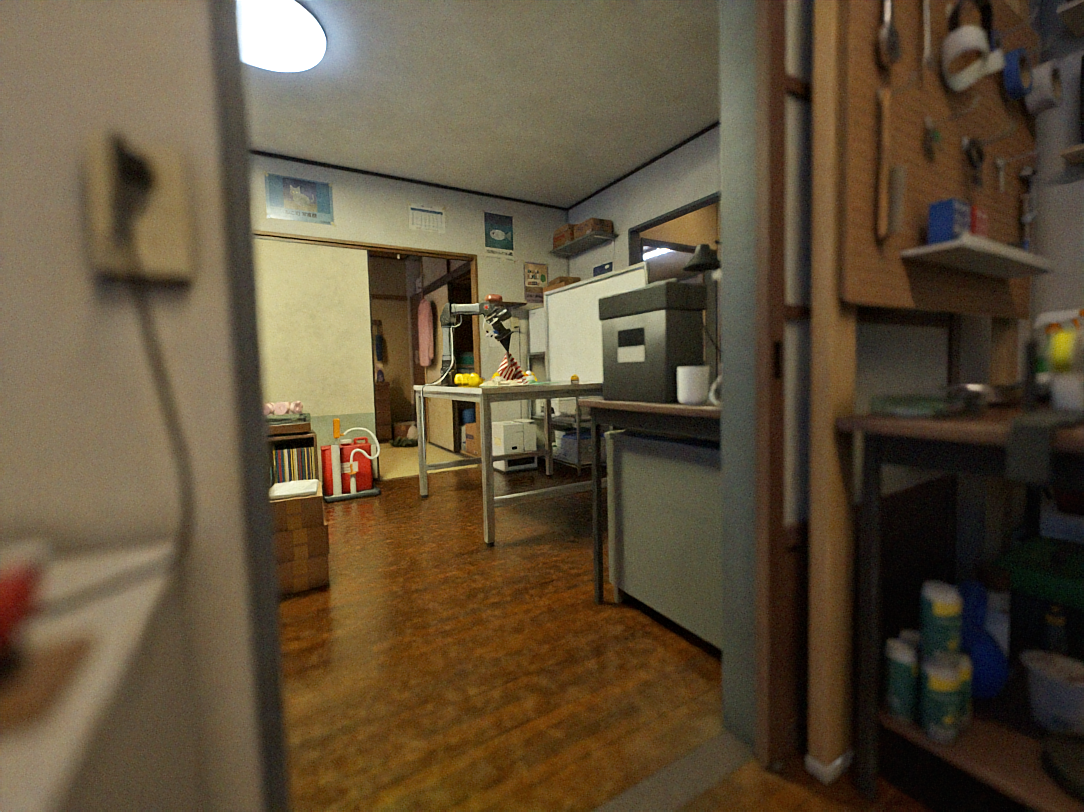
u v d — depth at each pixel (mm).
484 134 2987
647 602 1495
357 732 1072
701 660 1302
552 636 1439
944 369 1318
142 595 345
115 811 256
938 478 1313
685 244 4001
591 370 3157
